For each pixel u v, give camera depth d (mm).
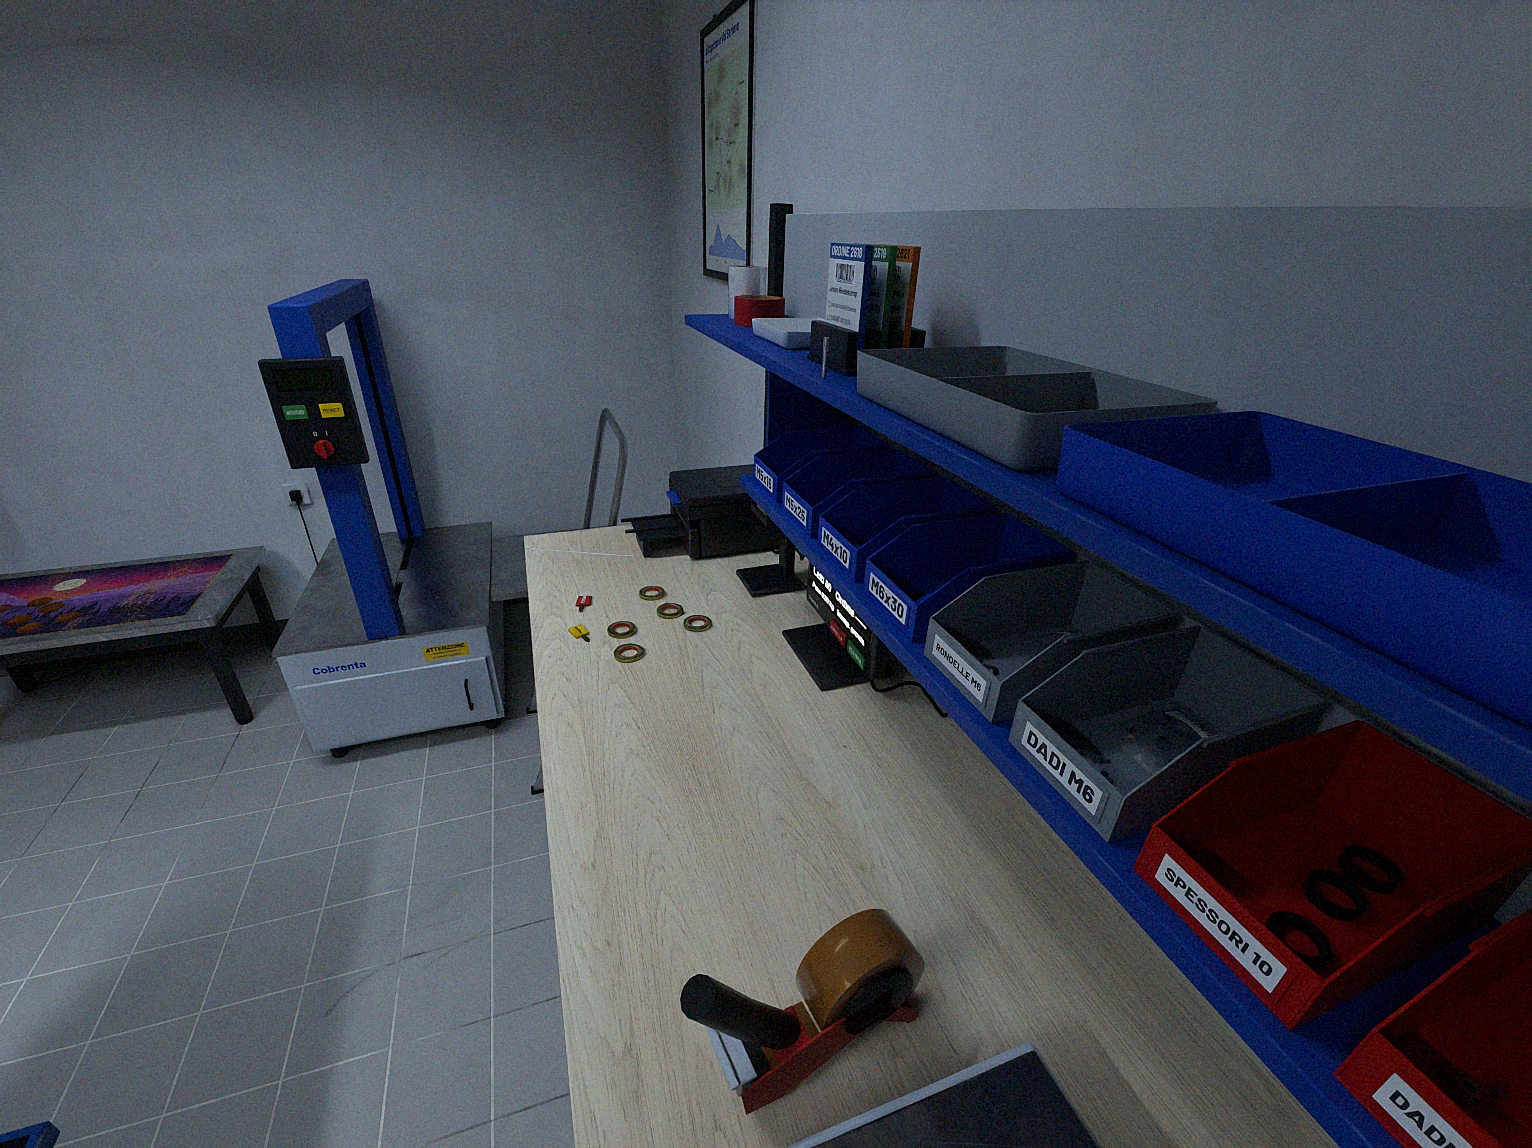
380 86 2064
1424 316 431
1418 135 446
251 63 1939
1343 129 486
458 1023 1434
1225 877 459
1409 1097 314
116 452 2262
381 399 2329
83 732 2196
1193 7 576
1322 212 478
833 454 1038
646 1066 585
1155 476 403
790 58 1347
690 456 2708
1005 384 655
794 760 933
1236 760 449
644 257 2554
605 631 1215
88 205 1956
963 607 687
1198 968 407
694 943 689
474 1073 1348
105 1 1778
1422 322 433
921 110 966
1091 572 720
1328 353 489
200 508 2429
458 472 2686
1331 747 486
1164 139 622
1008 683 586
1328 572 319
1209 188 589
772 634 1221
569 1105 1304
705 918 715
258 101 1983
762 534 1505
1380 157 468
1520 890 422
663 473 2989
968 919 721
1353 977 363
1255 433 537
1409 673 294
